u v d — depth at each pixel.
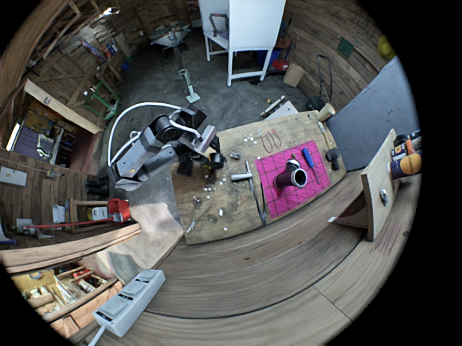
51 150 1.401
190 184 0.548
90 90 1.451
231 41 0.990
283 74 1.774
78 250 0.422
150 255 1.199
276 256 0.208
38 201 0.469
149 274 0.200
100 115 1.840
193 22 3.035
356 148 0.306
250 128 0.582
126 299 0.098
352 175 0.317
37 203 0.447
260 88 1.716
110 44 2.116
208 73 2.033
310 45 0.809
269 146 0.535
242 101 1.676
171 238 1.249
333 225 0.167
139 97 2.170
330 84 0.876
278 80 1.731
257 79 1.798
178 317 0.090
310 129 0.514
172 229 1.285
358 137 0.277
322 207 0.300
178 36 1.642
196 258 0.336
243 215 0.464
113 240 0.825
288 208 0.427
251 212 0.461
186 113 0.318
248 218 0.456
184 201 0.528
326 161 0.439
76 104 1.266
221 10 1.050
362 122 0.225
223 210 0.487
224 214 0.481
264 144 0.543
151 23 2.686
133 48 3.459
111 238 0.819
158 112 1.890
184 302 0.129
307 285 0.072
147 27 2.840
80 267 1.046
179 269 0.274
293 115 0.561
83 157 2.034
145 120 1.892
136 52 3.677
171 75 2.223
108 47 1.979
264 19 0.642
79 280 0.711
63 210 0.676
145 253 1.215
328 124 0.513
